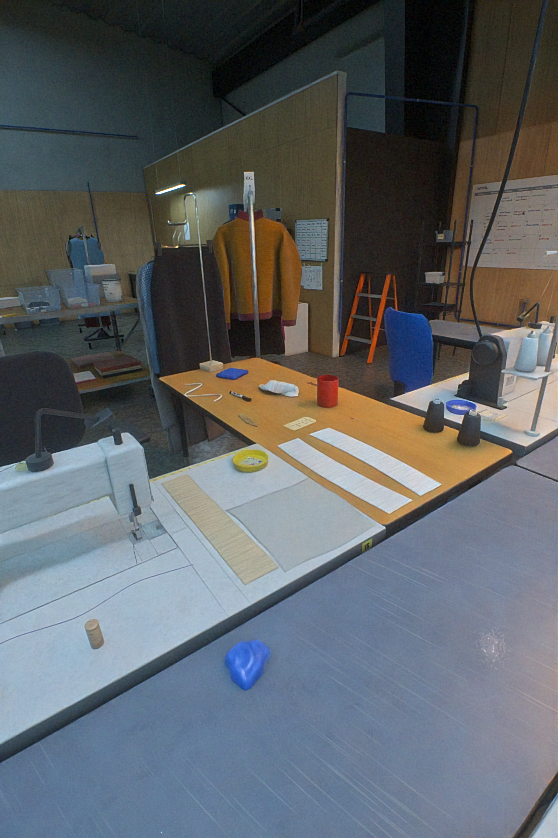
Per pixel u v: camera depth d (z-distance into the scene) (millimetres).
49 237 7868
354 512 955
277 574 787
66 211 7892
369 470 1167
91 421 870
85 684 596
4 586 778
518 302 4919
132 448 787
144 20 7223
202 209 6805
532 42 4113
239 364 2233
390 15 4574
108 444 798
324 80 4074
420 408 1523
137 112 8043
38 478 707
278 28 6713
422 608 725
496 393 1532
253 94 7918
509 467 1154
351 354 5193
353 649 657
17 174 7289
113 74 7617
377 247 4945
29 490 704
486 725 543
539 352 1256
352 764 509
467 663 626
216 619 696
